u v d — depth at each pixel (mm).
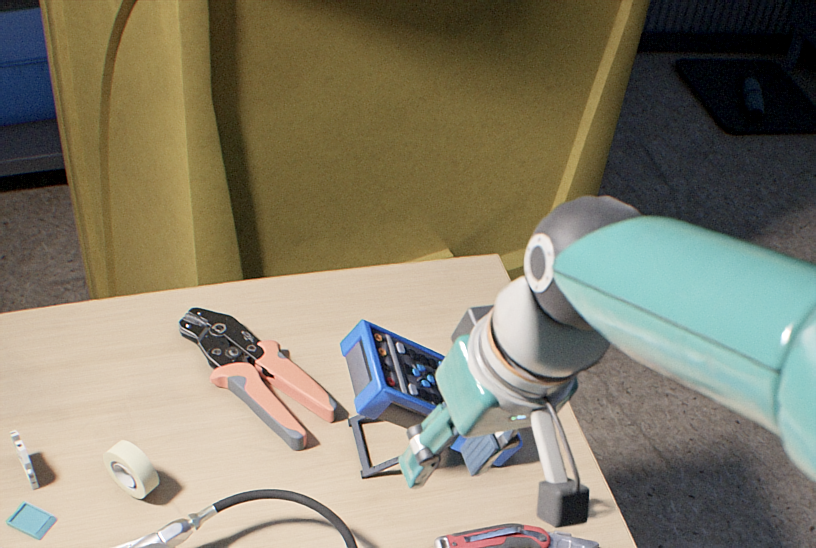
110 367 1064
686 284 439
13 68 2101
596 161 1757
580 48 1552
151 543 880
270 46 1239
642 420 2203
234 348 1080
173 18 1126
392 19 1314
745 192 2780
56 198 2341
